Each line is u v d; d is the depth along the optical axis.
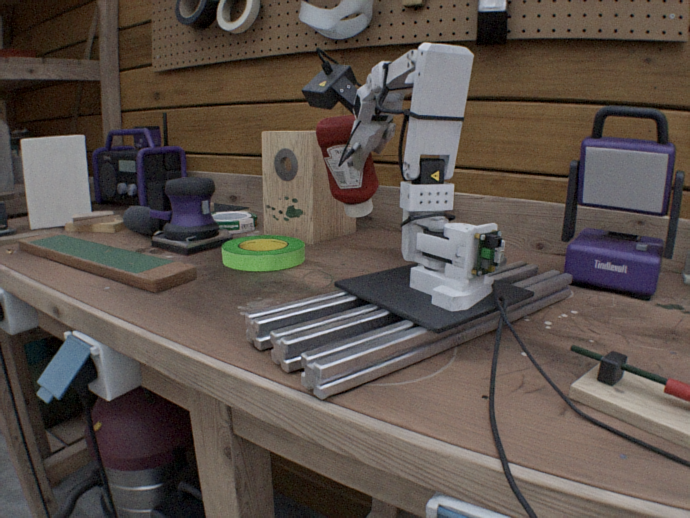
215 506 0.565
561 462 0.292
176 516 0.918
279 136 0.857
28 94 1.759
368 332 0.419
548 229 0.803
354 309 0.472
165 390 0.570
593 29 0.686
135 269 0.632
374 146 0.675
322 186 0.852
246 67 1.108
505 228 0.845
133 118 1.388
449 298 0.451
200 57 1.151
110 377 0.553
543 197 0.816
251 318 0.453
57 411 1.482
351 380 0.380
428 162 0.501
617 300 0.586
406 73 0.500
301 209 0.859
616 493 0.260
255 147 1.147
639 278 0.578
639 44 0.672
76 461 1.263
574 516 0.268
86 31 1.445
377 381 0.401
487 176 0.863
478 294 0.474
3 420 1.062
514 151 0.826
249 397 0.408
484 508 0.304
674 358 0.425
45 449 1.323
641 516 0.244
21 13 1.693
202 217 0.805
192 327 0.502
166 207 0.833
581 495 0.264
